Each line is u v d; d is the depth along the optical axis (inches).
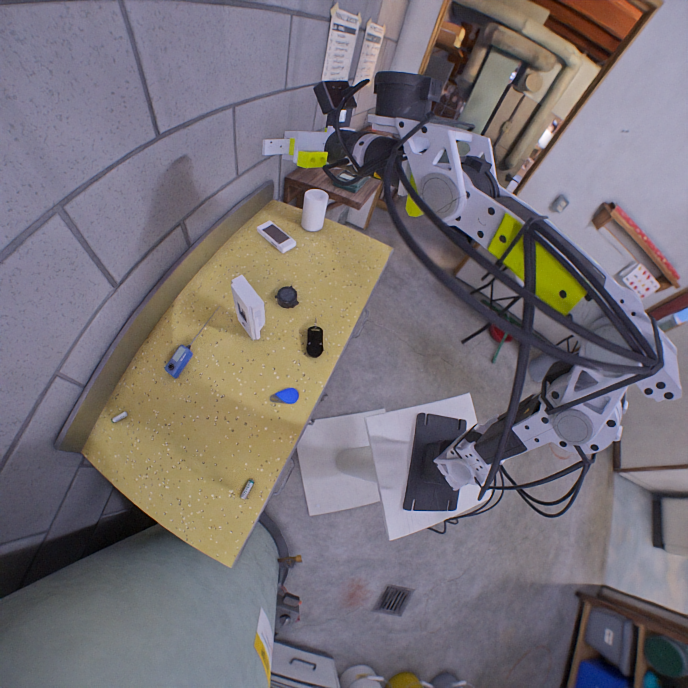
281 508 43.72
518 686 25.77
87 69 4.97
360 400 55.99
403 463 18.91
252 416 19.04
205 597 11.87
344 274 26.11
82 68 4.78
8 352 7.33
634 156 23.28
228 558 13.82
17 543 8.30
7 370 7.44
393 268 73.53
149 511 13.89
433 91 5.96
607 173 28.81
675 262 29.90
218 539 14.36
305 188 30.57
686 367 43.54
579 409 5.88
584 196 35.57
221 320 21.79
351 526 44.21
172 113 10.53
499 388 63.56
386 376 59.32
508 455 9.81
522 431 8.85
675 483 44.00
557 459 57.17
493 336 68.94
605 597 34.89
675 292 33.78
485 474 12.37
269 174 26.65
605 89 18.91
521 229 5.46
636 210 29.59
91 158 7.81
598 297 4.13
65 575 7.43
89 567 8.93
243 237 26.14
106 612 6.18
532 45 34.17
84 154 7.33
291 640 30.09
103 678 3.51
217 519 15.07
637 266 35.89
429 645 31.79
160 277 19.26
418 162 7.23
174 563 13.84
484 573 41.07
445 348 65.40
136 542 15.00
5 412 7.58
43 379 10.05
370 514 45.86
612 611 29.44
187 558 15.62
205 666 6.55
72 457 13.70
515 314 75.92
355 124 39.14
